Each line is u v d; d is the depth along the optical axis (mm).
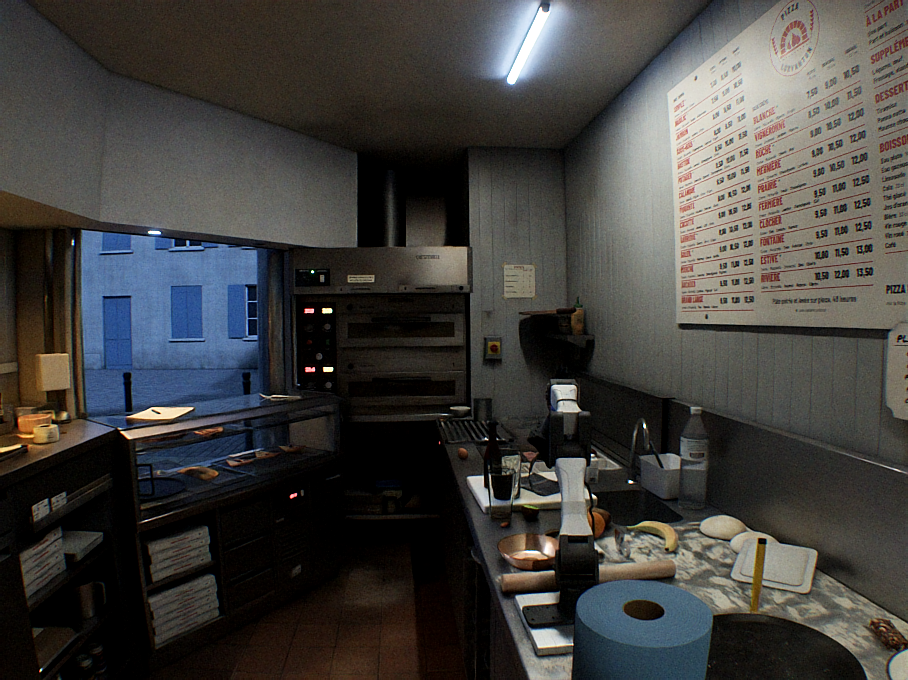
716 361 1705
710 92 1636
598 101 2517
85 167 1877
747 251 1502
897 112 931
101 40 1734
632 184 2333
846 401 1129
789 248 1312
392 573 3112
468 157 3290
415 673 2144
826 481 1131
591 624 680
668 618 679
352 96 2464
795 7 1190
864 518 1006
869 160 1020
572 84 2329
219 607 2331
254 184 2691
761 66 1360
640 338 2301
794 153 1265
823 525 1130
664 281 2068
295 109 2595
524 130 2975
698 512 1580
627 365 2443
